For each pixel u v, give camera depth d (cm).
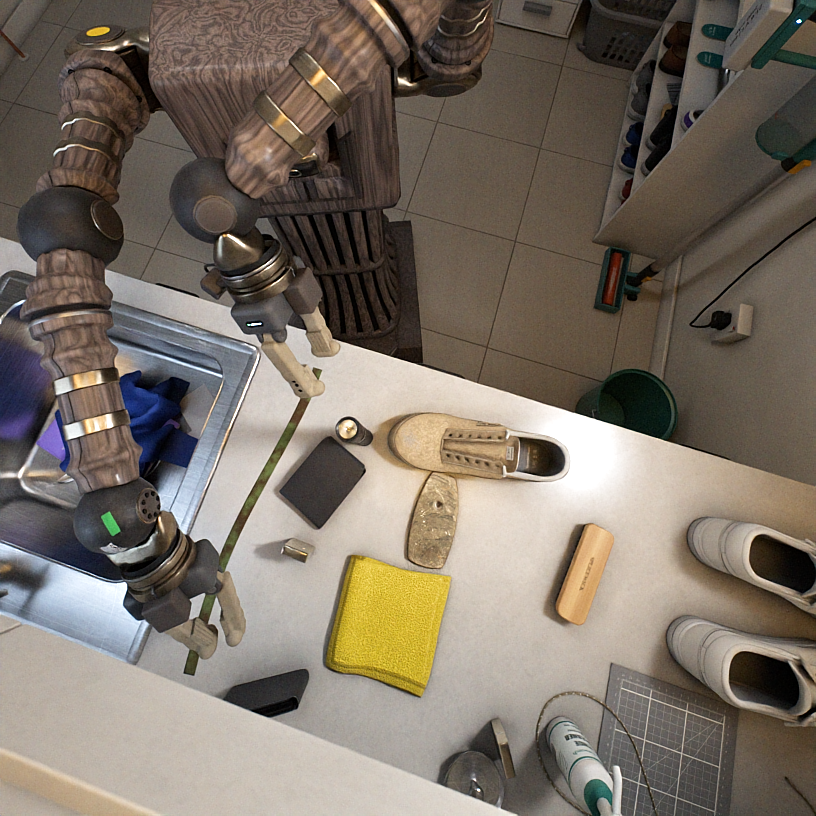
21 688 18.2
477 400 75.1
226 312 79.6
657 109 160.0
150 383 96.4
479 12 45.9
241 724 20.2
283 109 35.0
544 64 205.4
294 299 43.8
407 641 64.9
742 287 128.9
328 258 117.9
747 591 67.2
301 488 69.7
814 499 70.6
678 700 63.3
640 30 183.2
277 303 42.6
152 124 198.2
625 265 173.9
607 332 171.0
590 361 168.1
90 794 14.9
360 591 65.9
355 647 64.1
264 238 44.9
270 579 68.1
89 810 14.8
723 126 115.0
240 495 71.3
